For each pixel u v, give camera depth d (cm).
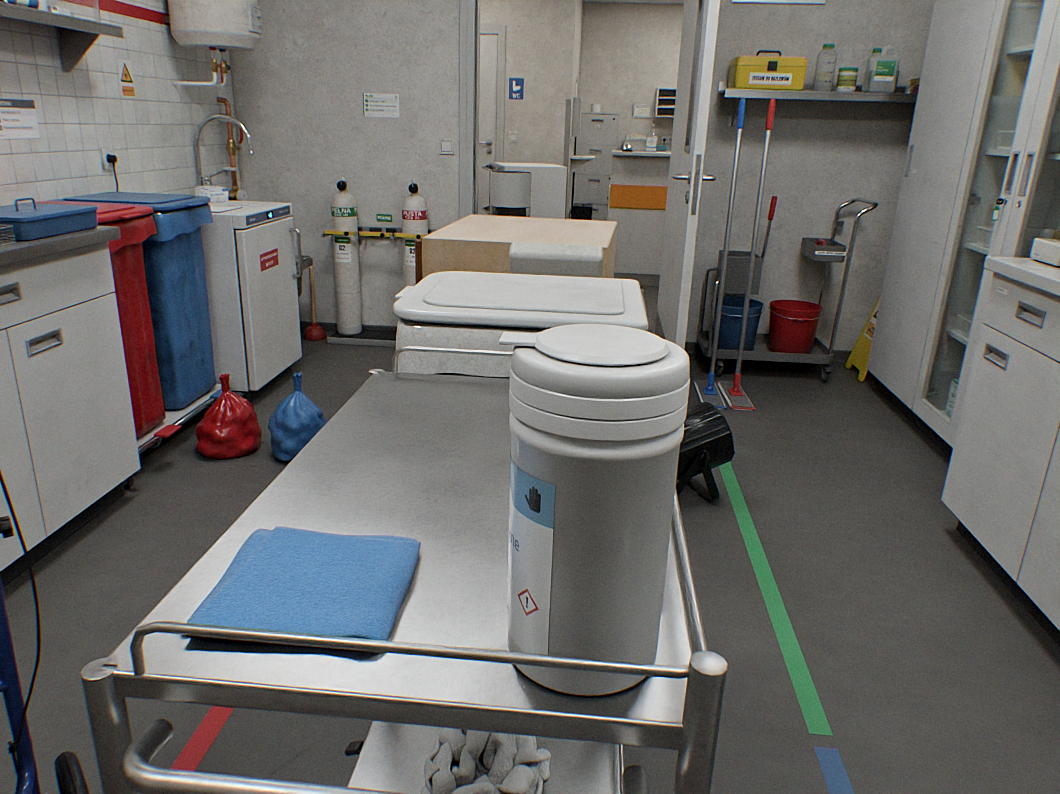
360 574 66.6
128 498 262.8
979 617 212.3
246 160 442.2
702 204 425.9
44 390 213.0
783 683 184.5
